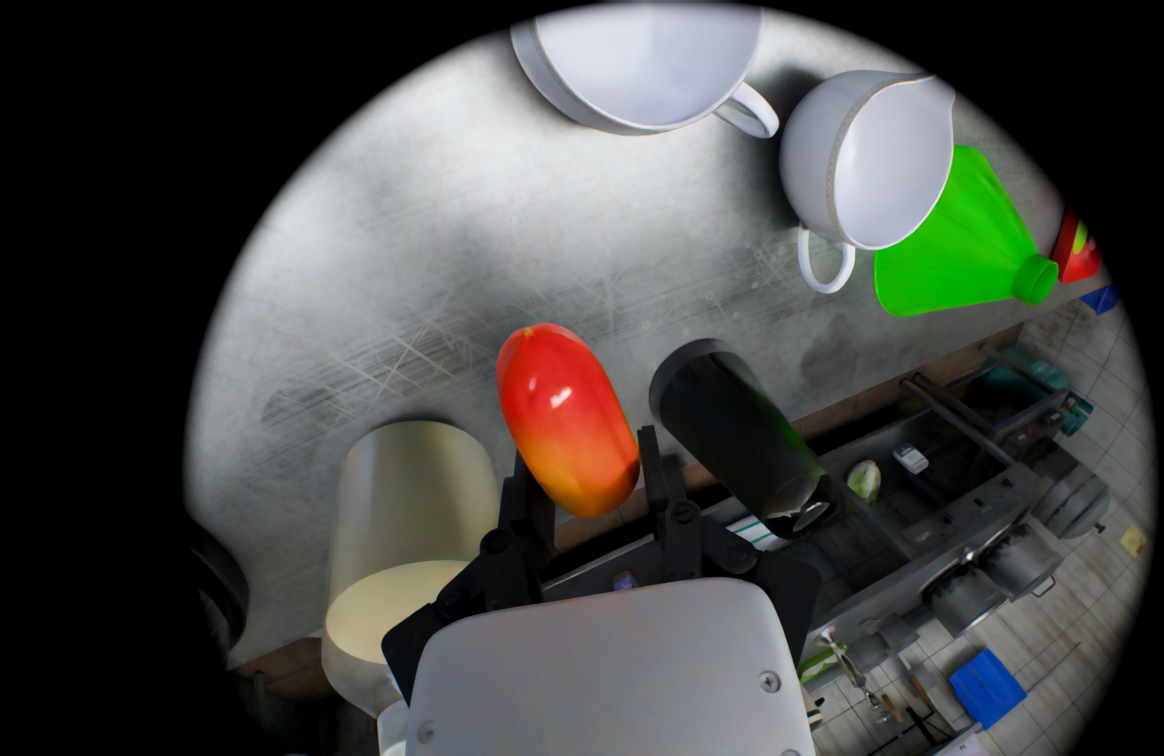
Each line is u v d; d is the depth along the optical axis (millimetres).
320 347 203
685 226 244
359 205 170
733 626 107
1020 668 1564
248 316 175
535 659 103
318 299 188
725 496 2019
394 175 168
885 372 425
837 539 2087
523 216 205
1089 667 1488
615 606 113
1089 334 1788
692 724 91
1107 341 1705
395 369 229
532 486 150
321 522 271
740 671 99
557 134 186
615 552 1600
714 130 211
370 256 187
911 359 429
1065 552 1835
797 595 128
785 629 121
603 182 209
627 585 1632
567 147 191
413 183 174
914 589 1516
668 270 259
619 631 107
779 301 310
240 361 185
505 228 206
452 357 239
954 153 268
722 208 245
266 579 279
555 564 1827
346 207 168
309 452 236
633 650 103
